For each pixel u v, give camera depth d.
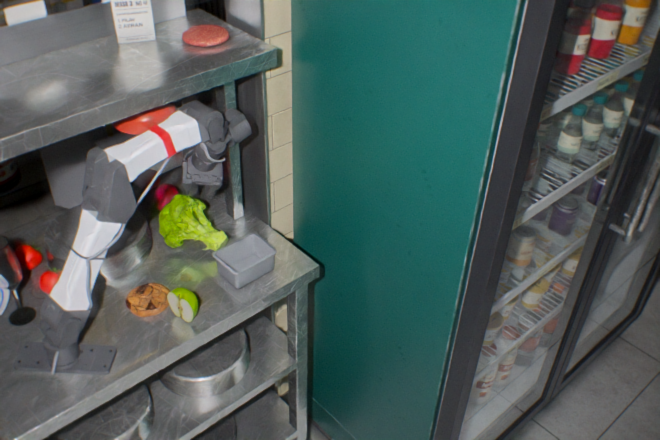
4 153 1.109
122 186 1.235
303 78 1.546
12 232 3.102
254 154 1.701
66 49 1.376
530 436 2.307
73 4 4.174
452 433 1.696
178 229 1.595
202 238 1.632
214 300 1.536
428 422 1.750
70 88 1.240
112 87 1.247
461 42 1.158
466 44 1.152
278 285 1.580
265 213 1.786
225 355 1.755
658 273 2.989
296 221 1.840
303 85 1.558
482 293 1.384
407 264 1.538
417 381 1.709
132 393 1.652
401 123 1.358
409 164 1.391
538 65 1.061
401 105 1.336
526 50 1.067
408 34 1.244
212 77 1.326
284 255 1.665
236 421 2.058
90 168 1.252
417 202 1.422
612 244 1.846
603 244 1.786
